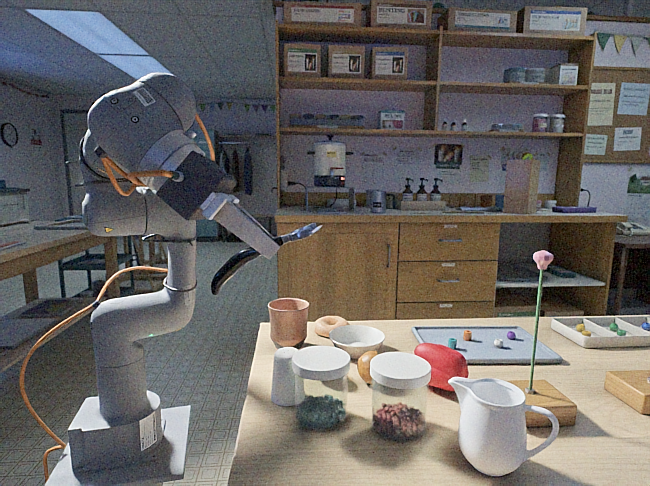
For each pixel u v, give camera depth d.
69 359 2.452
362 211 2.310
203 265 5.014
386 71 2.411
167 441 0.784
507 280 2.347
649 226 2.919
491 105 2.685
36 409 1.931
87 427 0.702
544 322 1.027
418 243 2.184
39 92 6.194
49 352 2.545
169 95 0.470
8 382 2.177
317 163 2.232
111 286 2.912
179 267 0.739
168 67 4.814
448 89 2.541
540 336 0.937
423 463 0.519
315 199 2.672
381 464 0.516
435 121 2.441
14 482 1.475
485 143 2.723
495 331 0.951
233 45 3.971
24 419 1.852
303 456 0.530
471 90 2.564
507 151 2.740
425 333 0.935
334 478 0.492
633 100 2.742
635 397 0.639
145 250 5.961
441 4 2.676
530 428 0.593
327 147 2.189
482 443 0.480
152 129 0.452
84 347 2.623
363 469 0.507
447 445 0.554
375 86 2.475
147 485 0.748
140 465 0.718
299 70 2.368
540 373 0.760
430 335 0.924
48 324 2.376
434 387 0.706
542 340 0.914
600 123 2.750
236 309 3.389
